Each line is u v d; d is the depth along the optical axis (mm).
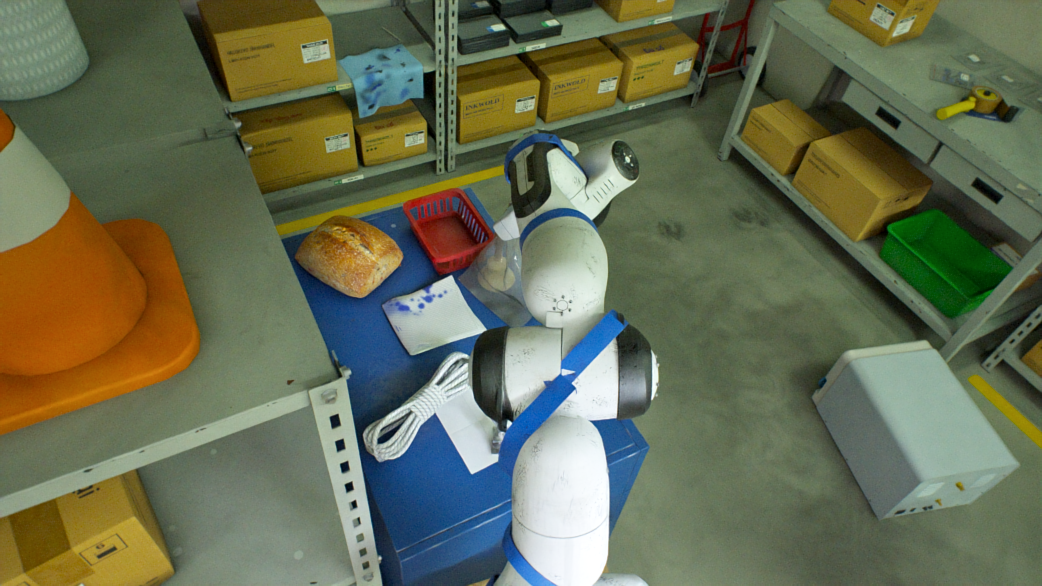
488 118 3274
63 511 876
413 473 1277
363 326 1482
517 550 804
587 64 3396
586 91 3441
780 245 3205
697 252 3136
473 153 3465
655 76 3596
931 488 2222
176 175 863
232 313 735
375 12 3131
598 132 3653
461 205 1745
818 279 3084
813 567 2254
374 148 3092
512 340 812
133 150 905
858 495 2429
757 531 2316
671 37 3622
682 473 2430
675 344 2791
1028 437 2637
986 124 2511
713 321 2883
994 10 2851
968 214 3196
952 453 2200
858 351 2439
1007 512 2432
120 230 773
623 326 812
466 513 1236
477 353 813
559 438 750
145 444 634
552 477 743
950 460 2183
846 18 2905
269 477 1142
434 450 1310
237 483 1132
